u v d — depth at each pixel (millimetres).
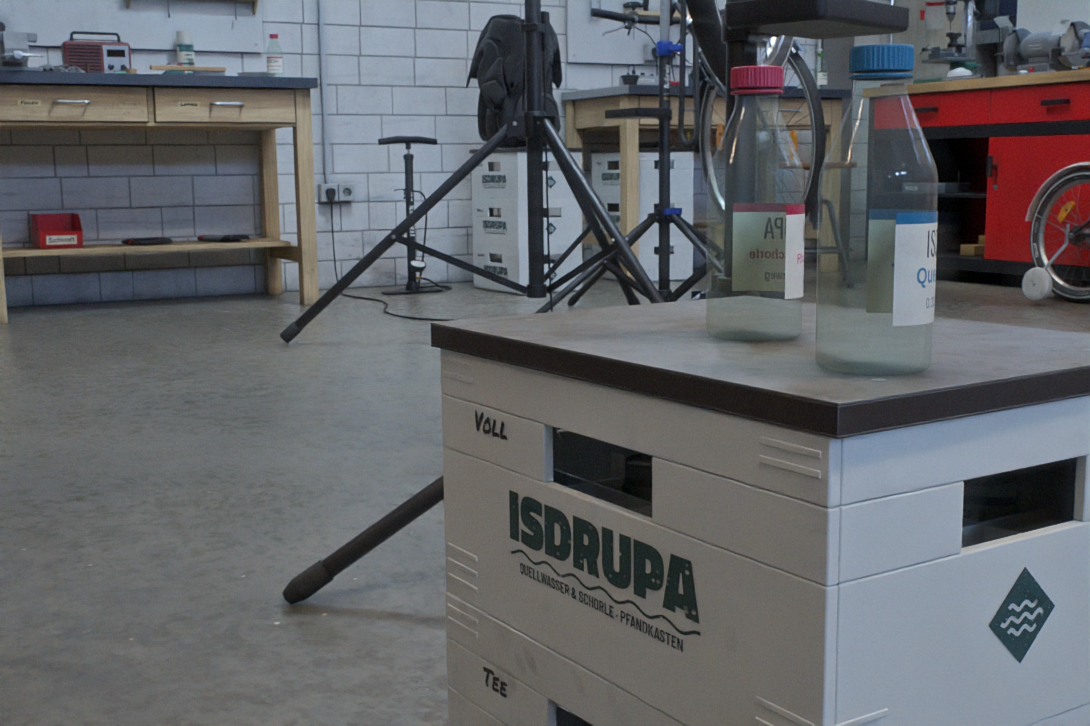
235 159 5308
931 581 672
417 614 1502
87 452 2390
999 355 752
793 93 5816
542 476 845
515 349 849
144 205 5165
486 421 900
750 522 674
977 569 691
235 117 4711
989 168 5244
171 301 5140
